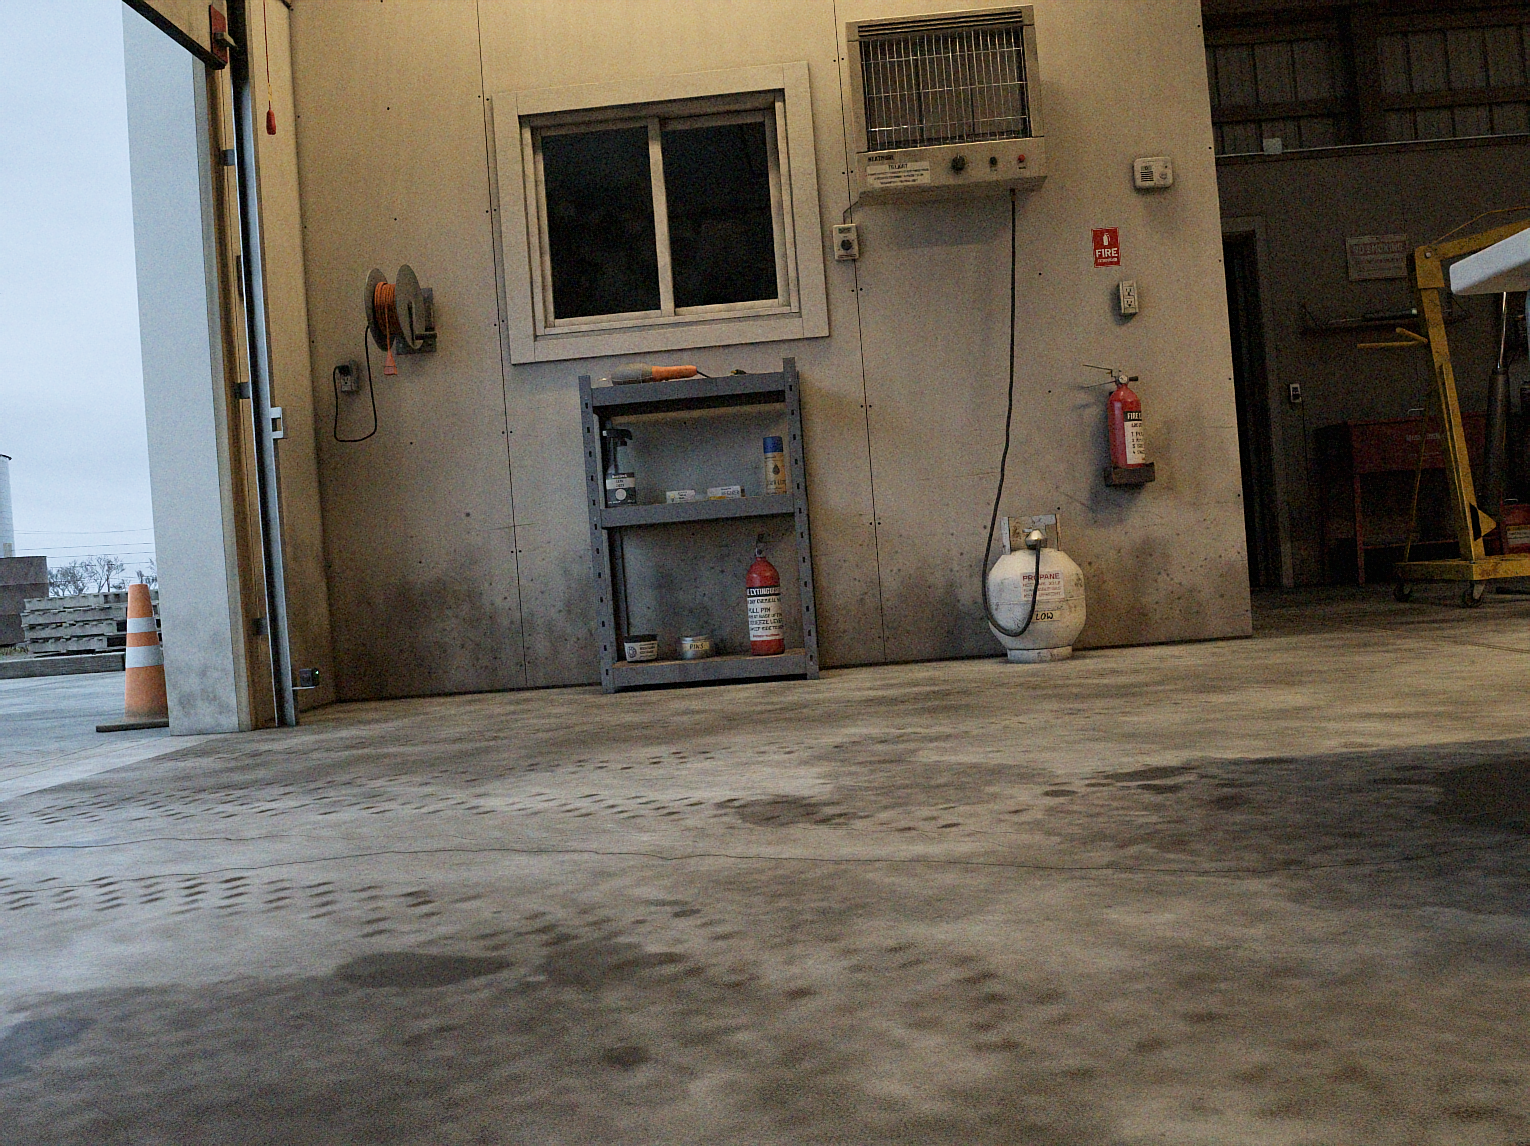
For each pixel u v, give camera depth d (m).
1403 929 1.136
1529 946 1.059
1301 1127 0.778
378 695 4.390
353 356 4.381
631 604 4.331
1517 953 1.045
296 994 1.200
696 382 3.979
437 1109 0.911
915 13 4.245
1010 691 3.246
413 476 4.372
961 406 4.253
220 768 2.889
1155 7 4.194
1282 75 7.383
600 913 1.420
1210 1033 0.941
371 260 4.372
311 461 4.339
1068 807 1.790
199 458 3.673
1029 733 2.511
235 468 3.699
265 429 3.743
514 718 3.503
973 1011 1.030
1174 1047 0.922
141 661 4.042
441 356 4.361
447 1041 1.049
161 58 3.666
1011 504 4.246
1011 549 4.129
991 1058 0.931
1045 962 1.137
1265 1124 0.787
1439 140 7.139
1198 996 1.019
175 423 3.677
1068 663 3.852
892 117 4.039
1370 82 7.180
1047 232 4.227
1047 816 1.742
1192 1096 0.837
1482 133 7.313
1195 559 4.211
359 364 4.380
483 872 1.663
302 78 4.380
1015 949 1.181
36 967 1.343
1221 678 3.158
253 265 3.739
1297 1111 0.800
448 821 2.042
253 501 3.882
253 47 4.081
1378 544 6.837
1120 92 4.206
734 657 4.071
